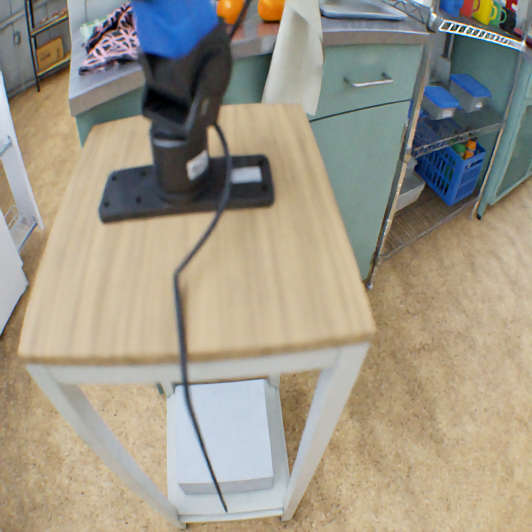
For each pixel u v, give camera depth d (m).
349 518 0.900
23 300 1.255
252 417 0.826
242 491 0.810
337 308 0.299
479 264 1.523
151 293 0.297
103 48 0.485
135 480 0.493
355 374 0.331
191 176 0.335
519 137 1.466
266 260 0.325
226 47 0.293
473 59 1.383
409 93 0.841
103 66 0.459
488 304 1.382
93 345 0.262
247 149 0.427
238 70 0.570
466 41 1.377
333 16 0.642
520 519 0.813
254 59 0.572
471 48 1.366
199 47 0.265
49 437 0.945
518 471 0.927
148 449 0.988
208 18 0.257
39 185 1.725
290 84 0.582
